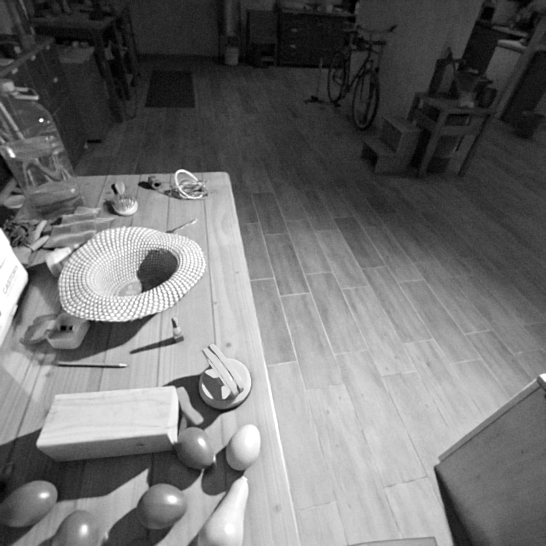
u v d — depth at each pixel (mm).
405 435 1408
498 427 987
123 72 3955
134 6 5590
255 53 5777
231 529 482
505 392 1593
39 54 2291
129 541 510
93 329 784
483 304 2017
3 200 1819
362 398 1514
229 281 934
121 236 892
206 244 1046
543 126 4602
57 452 543
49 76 2413
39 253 958
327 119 4234
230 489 548
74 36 3058
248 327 823
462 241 2488
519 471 929
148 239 899
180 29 5937
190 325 814
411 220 2647
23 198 1925
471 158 3161
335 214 2625
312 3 6060
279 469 598
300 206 2672
